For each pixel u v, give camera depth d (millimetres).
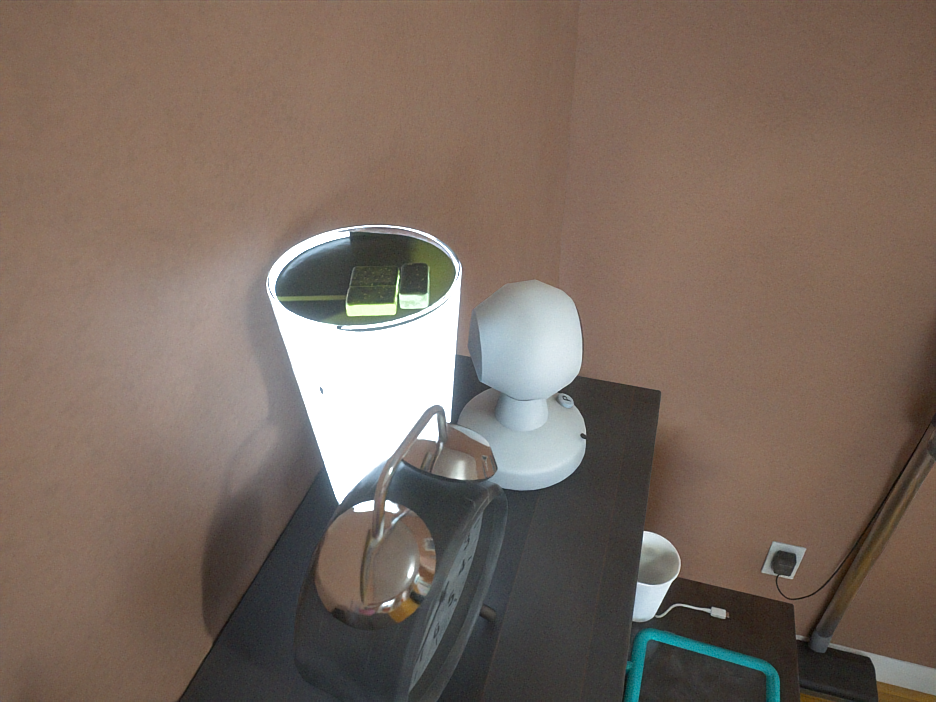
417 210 512
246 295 314
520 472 399
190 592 311
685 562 1710
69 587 240
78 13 204
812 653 1691
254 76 292
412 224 507
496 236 771
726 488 1529
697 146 1114
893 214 1091
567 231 1269
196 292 279
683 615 1022
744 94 1049
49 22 196
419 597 227
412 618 236
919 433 1309
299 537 384
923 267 1126
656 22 1026
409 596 225
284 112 319
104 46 215
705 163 1126
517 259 909
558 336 360
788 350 1284
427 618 237
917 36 946
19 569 218
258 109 299
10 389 204
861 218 1108
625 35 1048
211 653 333
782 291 1219
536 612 348
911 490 1324
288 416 372
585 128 1148
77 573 242
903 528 1454
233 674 325
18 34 187
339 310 289
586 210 1234
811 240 1151
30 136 196
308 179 350
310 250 327
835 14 957
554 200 1124
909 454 1343
